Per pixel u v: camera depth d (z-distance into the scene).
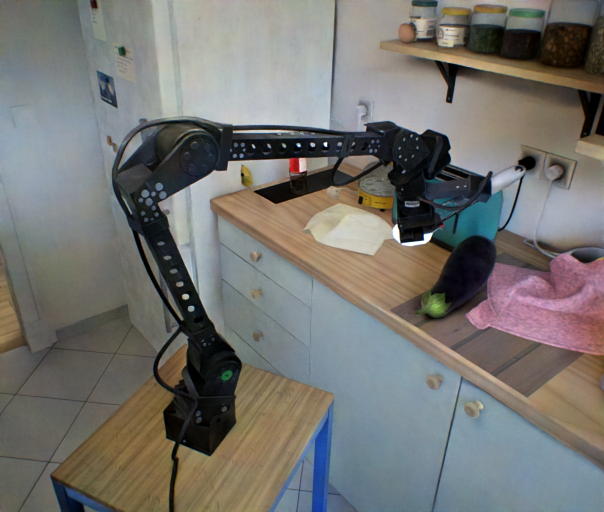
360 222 1.626
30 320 2.448
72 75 2.156
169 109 1.658
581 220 1.481
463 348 1.183
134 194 0.713
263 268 1.738
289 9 1.773
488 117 1.606
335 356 1.567
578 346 1.186
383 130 0.929
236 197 1.844
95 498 0.907
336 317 1.504
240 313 1.967
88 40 1.950
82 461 0.966
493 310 1.261
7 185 2.153
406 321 1.264
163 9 1.527
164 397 1.101
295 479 1.951
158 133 0.756
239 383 1.138
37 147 2.184
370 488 1.635
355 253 1.531
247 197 1.846
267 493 0.916
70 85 2.166
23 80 2.057
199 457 0.977
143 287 2.307
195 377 1.005
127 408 1.075
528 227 1.612
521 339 1.211
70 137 2.247
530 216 1.596
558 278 1.329
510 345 1.193
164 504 0.896
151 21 1.536
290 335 1.733
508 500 1.202
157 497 0.907
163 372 1.164
